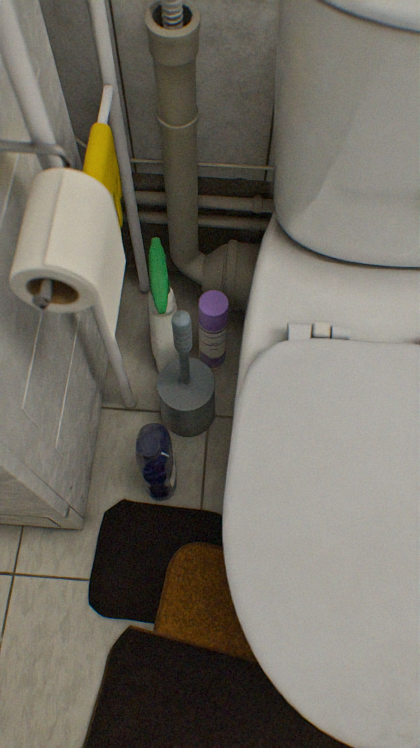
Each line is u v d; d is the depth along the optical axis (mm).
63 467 860
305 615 590
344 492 634
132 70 786
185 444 1097
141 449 810
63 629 976
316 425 664
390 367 693
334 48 504
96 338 1018
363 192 645
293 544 615
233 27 720
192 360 1009
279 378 688
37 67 633
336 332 721
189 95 740
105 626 978
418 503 630
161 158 931
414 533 619
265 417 671
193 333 1184
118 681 940
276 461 650
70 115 865
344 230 715
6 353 603
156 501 1056
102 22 674
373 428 661
